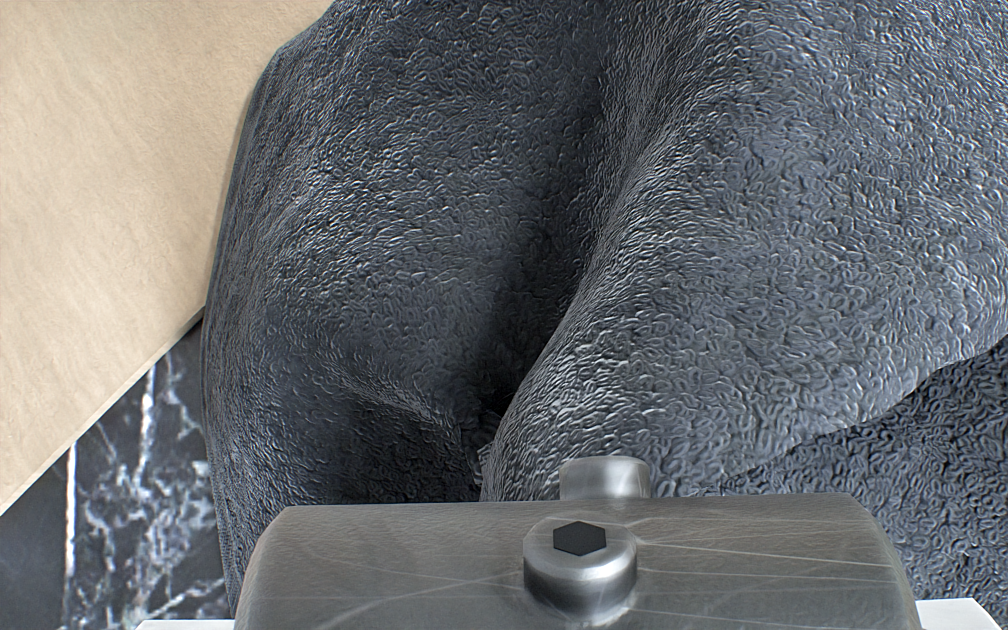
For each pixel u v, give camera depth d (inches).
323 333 9.65
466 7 10.07
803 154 7.83
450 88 10.07
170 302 11.96
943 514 8.51
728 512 3.24
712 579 2.97
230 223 11.44
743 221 7.62
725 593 2.93
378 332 9.43
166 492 11.97
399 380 9.40
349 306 9.56
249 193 11.21
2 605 12.52
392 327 9.40
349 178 10.12
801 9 8.36
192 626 4.51
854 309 7.35
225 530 11.44
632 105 9.27
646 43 9.18
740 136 7.92
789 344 7.16
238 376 10.36
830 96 8.04
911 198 7.82
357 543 3.10
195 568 11.80
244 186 11.35
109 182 12.32
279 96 11.17
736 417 6.86
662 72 8.81
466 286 9.46
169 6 12.23
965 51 8.56
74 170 12.48
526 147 9.86
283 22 11.81
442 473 10.22
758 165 7.82
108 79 12.42
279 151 10.91
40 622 12.35
